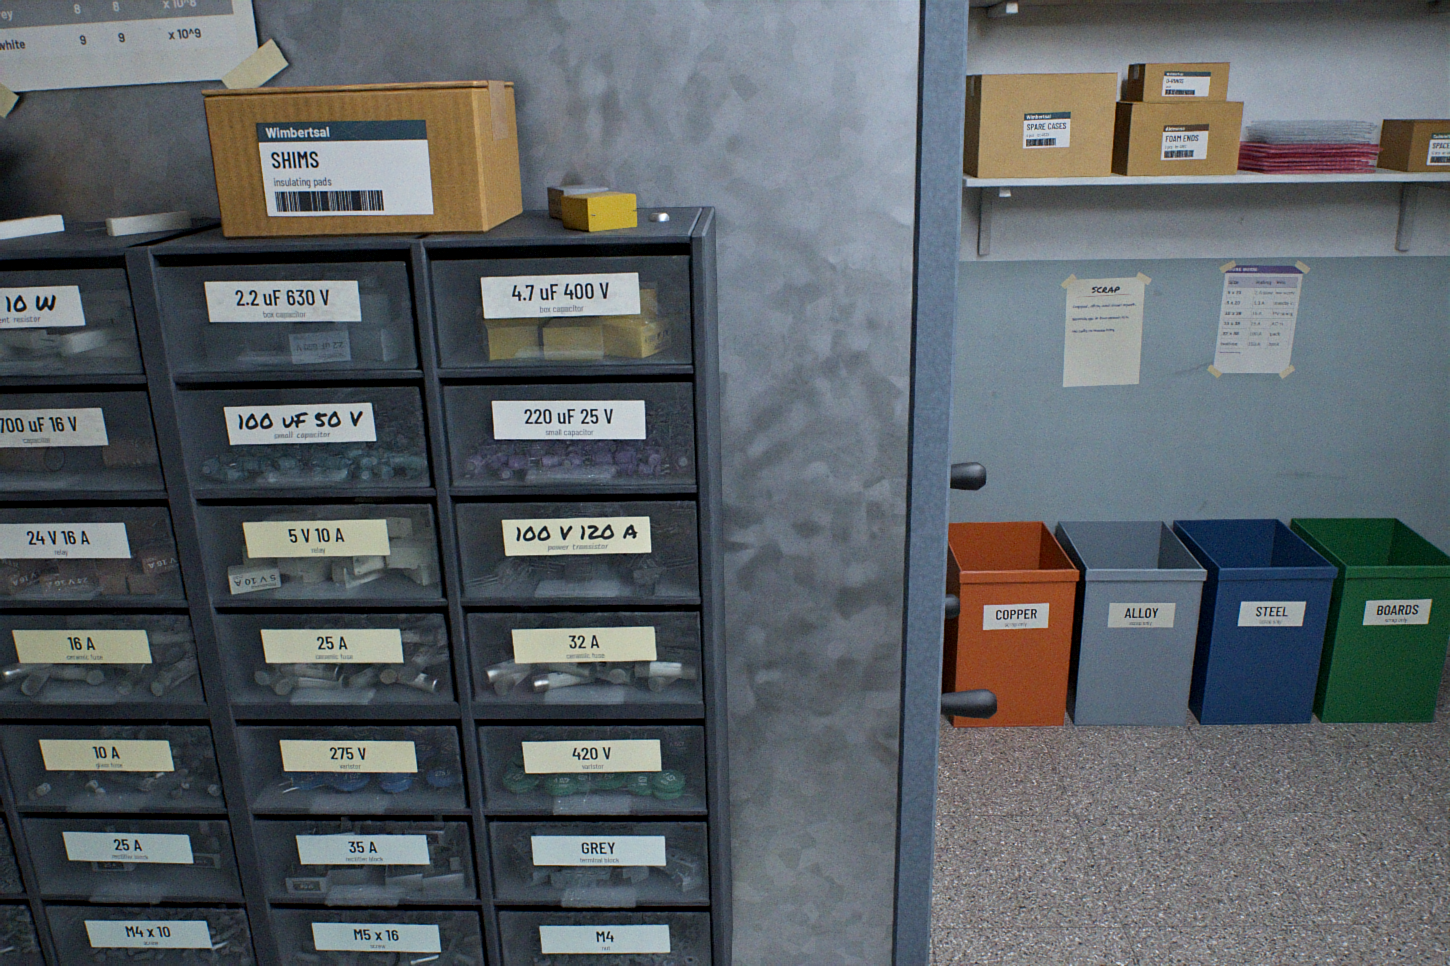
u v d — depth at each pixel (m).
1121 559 3.403
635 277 0.631
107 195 0.777
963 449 3.347
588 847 0.750
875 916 0.947
